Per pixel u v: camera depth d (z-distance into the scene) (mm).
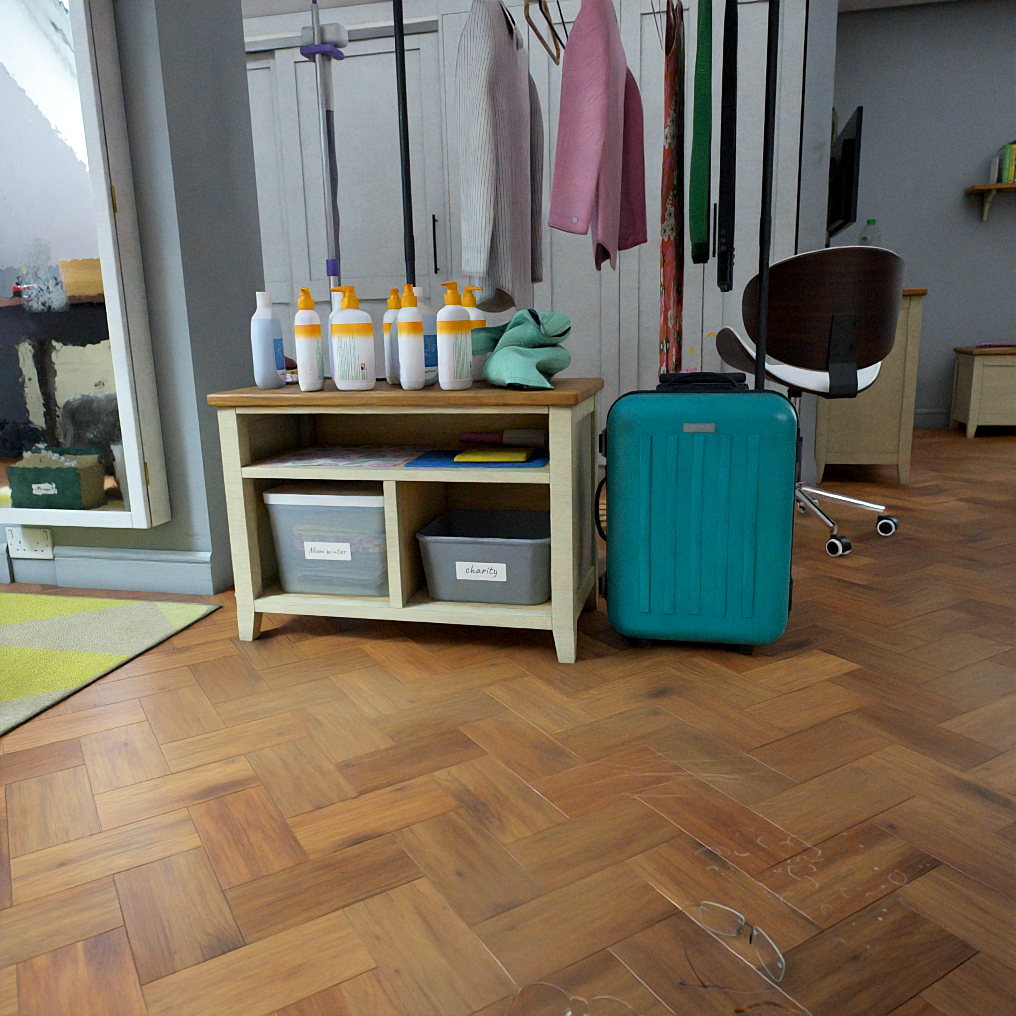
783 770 1326
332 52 2257
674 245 2034
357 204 3694
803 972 918
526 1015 871
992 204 4837
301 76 3631
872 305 2338
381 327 3790
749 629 1726
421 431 2117
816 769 1326
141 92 2032
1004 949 943
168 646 1915
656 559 1737
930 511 3012
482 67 1933
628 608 1777
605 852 1133
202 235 2184
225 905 1049
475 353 1846
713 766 1343
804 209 3265
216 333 2257
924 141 4849
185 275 2119
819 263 2290
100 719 1562
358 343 1747
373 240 3712
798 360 2395
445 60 3458
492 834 1180
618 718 1513
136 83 2030
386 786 1310
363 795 1287
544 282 3557
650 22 3258
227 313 2305
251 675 1743
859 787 1273
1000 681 1622
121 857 1150
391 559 1809
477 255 2006
